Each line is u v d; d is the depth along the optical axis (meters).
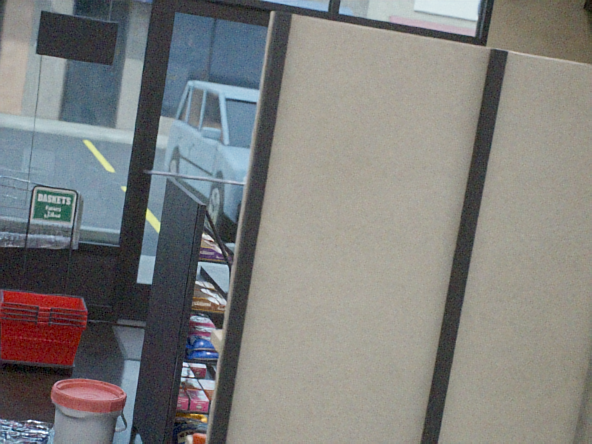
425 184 2.478
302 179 2.419
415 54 2.427
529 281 2.566
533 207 2.540
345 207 2.448
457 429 2.587
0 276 7.443
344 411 2.522
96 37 7.238
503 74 2.448
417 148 2.461
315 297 2.466
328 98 2.403
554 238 2.563
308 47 2.377
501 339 2.575
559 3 7.932
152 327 5.282
